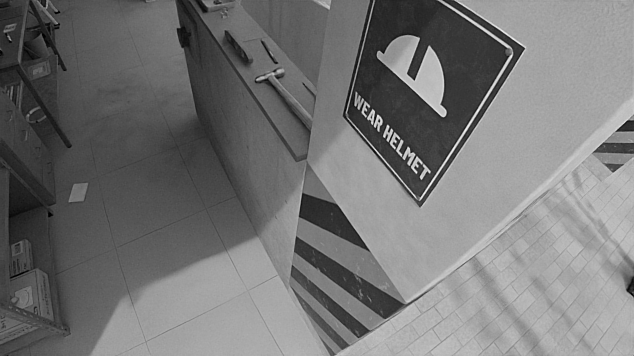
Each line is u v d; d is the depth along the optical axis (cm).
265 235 179.3
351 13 49.3
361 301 89.9
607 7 21.0
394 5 40.5
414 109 45.1
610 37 21.6
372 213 67.0
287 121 92.6
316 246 107.2
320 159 79.9
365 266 79.2
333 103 64.8
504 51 30.0
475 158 39.0
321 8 127.1
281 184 116.5
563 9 23.8
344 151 68.0
